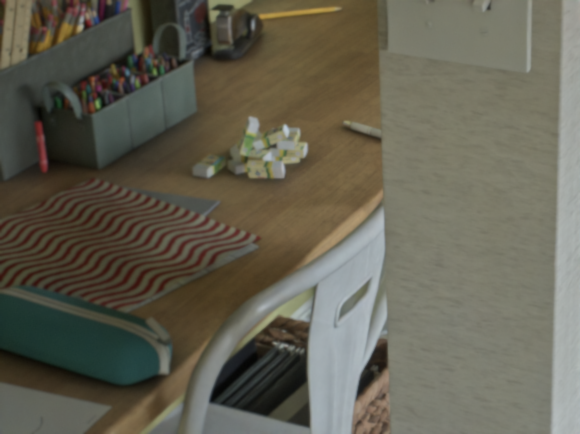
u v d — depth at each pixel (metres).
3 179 1.854
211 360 1.394
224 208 1.799
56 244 1.697
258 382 2.374
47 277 1.630
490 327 1.258
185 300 1.597
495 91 1.163
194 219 1.761
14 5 1.808
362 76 2.205
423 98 1.189
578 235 1.250
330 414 1.644
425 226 1.239
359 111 2.083
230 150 1.931
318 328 1.547
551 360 1.250
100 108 1.897
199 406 1.408
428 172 1.216
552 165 1.173
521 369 1.264
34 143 1.898
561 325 1.248
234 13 2.254
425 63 1.175
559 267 1.215
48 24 1.870
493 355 1.269
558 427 1.293
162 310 1.577
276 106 2.094
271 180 1.873
